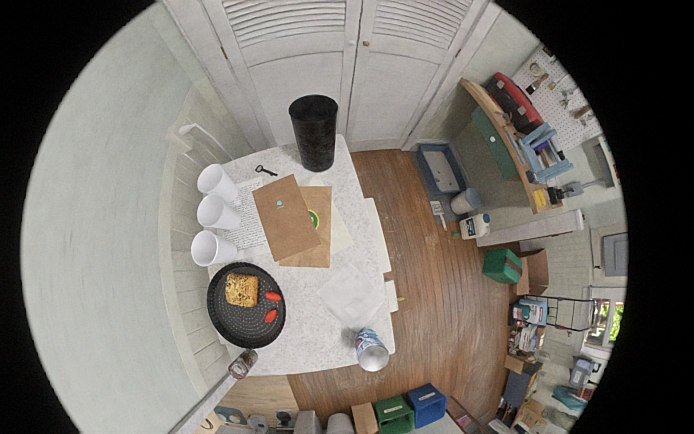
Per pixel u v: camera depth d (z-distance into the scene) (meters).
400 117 0.938
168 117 0.312
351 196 0.454
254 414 1.167
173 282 0.353
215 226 0.359
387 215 1.307
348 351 0.420
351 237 0.445
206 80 0.406
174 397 0.213
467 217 1.293
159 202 0.330
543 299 0.908
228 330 0.428
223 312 0.431
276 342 0.424
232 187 0.415
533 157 0.391
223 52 0.303
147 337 0.221
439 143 1.224
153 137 0.272
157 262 0.310
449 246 1.279
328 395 1.188
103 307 0.135
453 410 1.115
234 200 0.457
